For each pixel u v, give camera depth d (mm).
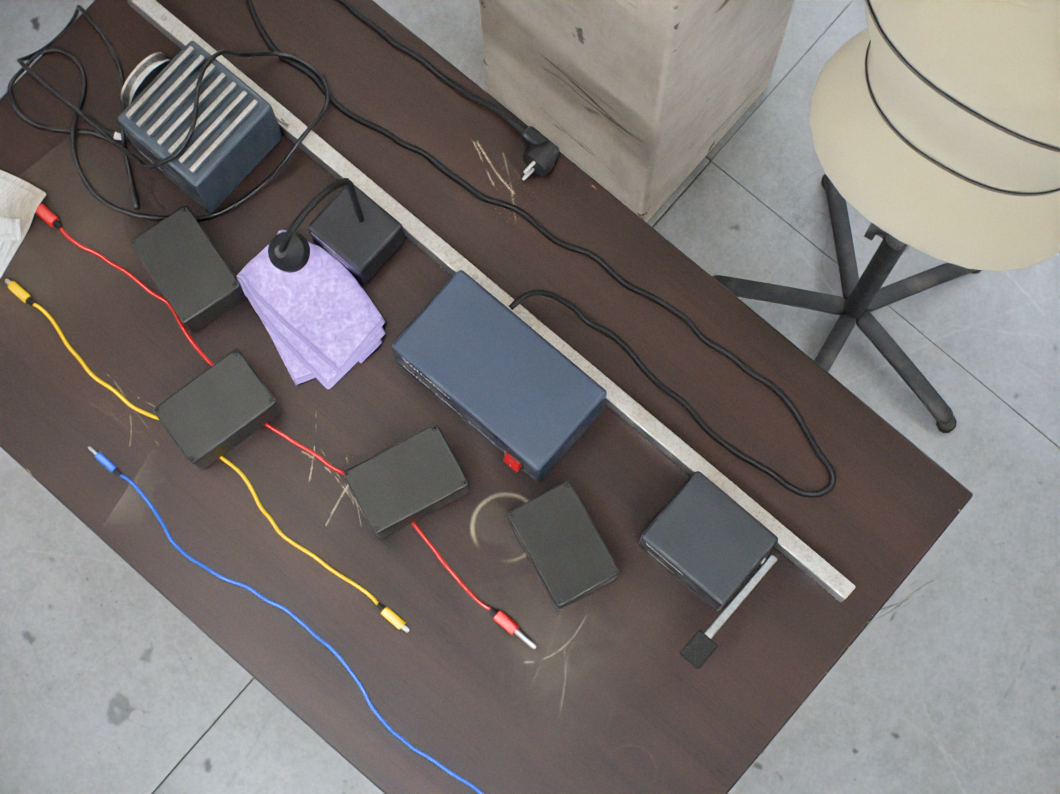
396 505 2190
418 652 2219
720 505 2175
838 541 2241
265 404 2215
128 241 2317
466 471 2260
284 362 2281
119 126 2346
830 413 2271
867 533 2243
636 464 2260
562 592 2172
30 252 2315
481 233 2316
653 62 2517
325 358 2278
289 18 2372
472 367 2197
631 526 2246
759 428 2268
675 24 2368
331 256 2287
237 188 2329
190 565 2240
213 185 2257
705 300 2299
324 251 2288
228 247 2315
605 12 2492
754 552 2164
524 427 2183
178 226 2258
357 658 2218
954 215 2234
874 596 2229
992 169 2103
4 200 2318
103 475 2261
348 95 2352
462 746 2197
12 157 2339
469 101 2350
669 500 2252
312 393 2279
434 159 2328
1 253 2309
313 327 2282
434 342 2203
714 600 2159
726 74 2863
